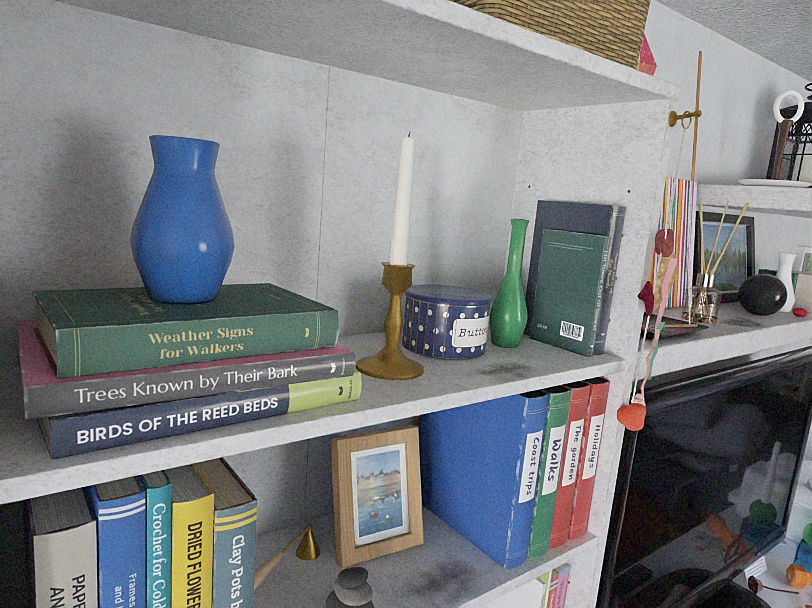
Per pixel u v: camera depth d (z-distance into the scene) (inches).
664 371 37.45
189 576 19.89
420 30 21.54
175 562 19.59
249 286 25.30
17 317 23.00
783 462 64.06
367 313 33.51
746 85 57.51
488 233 38.28
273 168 28.28
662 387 44.91
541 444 30.49
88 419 16.45
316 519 34.02
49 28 21.78
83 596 17.96
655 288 31.43
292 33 23.49
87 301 19.80
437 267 36.12
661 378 58.86
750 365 53.89
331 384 21.64
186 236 19.59
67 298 20.00
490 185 37.51
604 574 43.01
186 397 18.29
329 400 21.73
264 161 27.93
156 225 19.49
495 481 31.19
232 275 28.09
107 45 23.03
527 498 30.51
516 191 38.77
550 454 30.94
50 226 23.07
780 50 55.74
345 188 30.97
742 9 45.96
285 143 28.40
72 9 22.10
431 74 29.02
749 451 56.89
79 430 16.27
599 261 31.59
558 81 28.16
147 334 17.57
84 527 17.58
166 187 19.68
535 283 36.02
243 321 19.53
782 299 51.62
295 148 28.77
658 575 49.43
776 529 67.41
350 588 25.65
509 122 37.43
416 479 32.11
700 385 46.52
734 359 69.19
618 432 33.43
